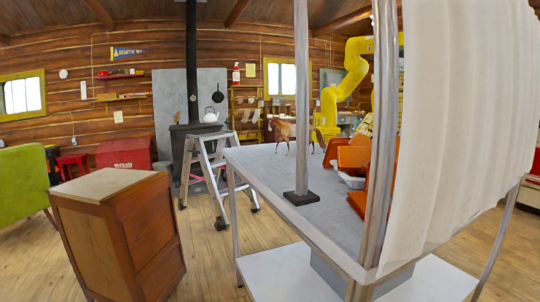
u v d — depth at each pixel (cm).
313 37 417.7
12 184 123.0
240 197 255.6
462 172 27.4
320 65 437.4
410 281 90.0
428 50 21.5
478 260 119.3
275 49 395.0
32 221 172.4
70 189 78.7
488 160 35.1
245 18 362.1
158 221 99.6
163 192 104.6
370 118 113.3
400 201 25.3
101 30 283.8
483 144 32.5
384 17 20.2
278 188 56.6
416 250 27.2
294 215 44.7
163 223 103.4
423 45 21.4
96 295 89.1
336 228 37.3
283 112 413.2
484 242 136.2
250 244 167.2
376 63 22.5
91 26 275.7
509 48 31.1
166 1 288.1
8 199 120.1
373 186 25.2
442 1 20.3
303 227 41.6
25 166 133.8
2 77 228.6
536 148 146.8
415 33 20.8
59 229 83.2
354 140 62.0
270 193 55.6
